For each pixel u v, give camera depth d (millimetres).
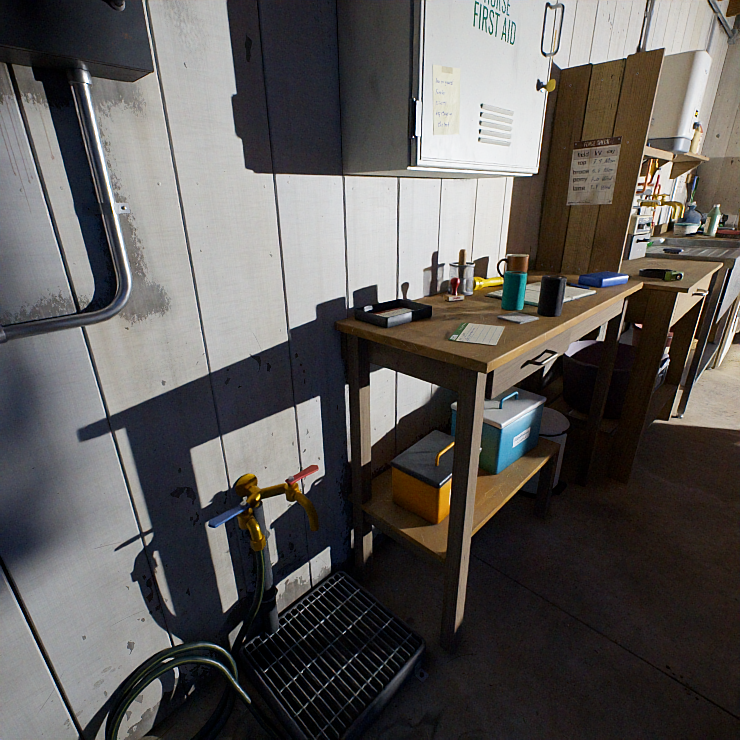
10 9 494
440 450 1295
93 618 849
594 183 1634
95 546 815
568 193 1708
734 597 1353
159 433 848
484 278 1455
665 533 1611
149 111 695
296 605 1267
